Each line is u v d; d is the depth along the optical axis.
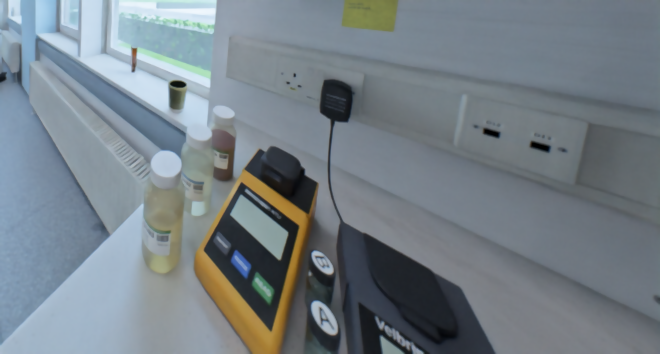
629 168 0.221
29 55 2.202
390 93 0.343
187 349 0.198
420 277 0.220
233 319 0.209
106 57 1.385
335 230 0.310
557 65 0.272
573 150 0.236
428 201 0.350
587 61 0.259
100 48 1.458
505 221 0.301
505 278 0.265
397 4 0.369
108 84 1.089
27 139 1.603
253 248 0.247
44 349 0.193
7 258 0.890
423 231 0.316
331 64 0.396
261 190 0.307
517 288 0.256
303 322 0.219
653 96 0.235
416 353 0.177
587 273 0.262
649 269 0.238
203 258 0.245
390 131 0.344
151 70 1.141
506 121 0.265
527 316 0.232
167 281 0.244
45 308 0.218
